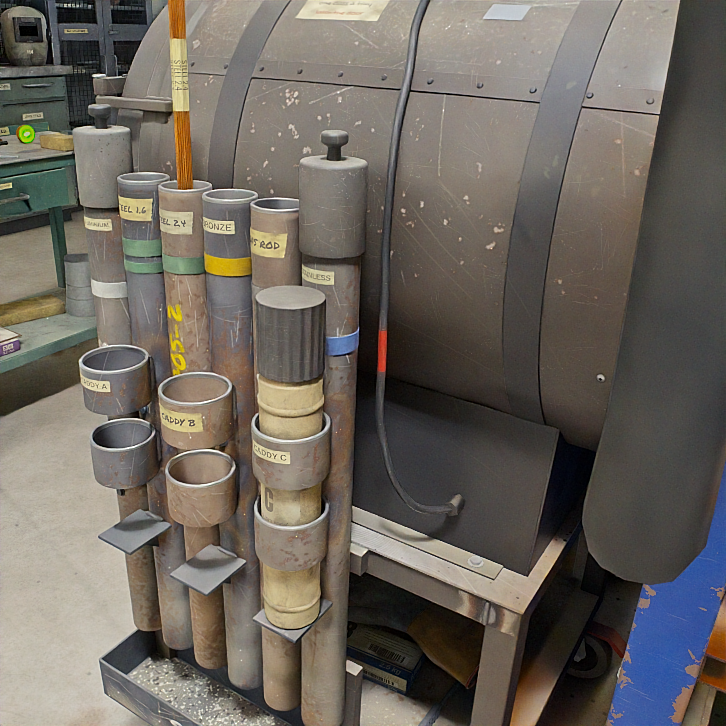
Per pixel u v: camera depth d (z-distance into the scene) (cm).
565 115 64.2
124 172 83.8
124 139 82.7
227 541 91.5
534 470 82.2
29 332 233.6
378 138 73.1
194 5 88.9
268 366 67.9
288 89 78.6
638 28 64.1
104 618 155.4
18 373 260.5
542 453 81.3
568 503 94.6
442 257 71.9
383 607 125.0
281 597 78.7
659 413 12.8
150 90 87.6
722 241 11.4
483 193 68.1
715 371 12.3
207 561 90.5
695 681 60.3
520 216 66.5
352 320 73.0
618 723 65.6
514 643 82.1
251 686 101.4
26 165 204.7
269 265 73.2
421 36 73.2
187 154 77.5
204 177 84.9
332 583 85.3
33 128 250.0
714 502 13.9
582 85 64.0
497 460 84.3
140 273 84.0
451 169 69.4
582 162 63.5
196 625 101.9
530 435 81.7
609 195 62.5
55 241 266.2
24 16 394.2
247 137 81.0
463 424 85.7
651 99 61.0
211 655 103.4
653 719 63.4
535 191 65.4
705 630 57.9
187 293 81.4
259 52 81.3
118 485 87.9
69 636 150.2
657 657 61.1
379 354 77.7
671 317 12.2
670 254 11.9
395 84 72.6
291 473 71.2
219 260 76.4
